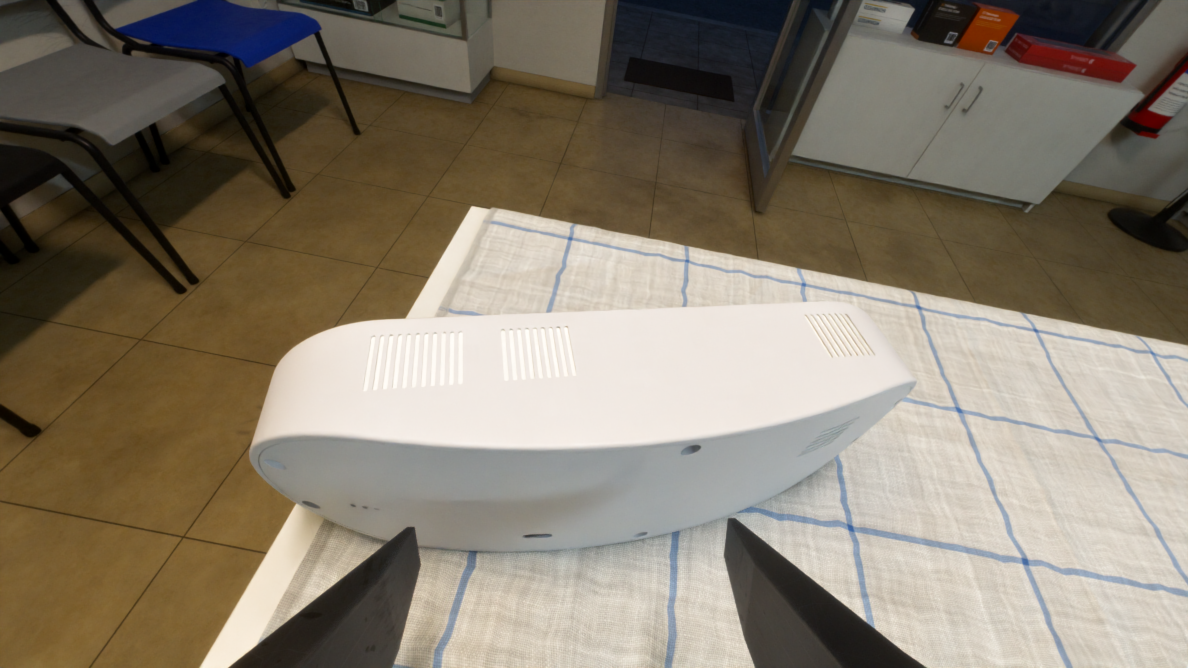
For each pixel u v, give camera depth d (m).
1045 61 2.034
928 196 2.425
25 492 1.000
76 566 0.928
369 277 1.537
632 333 0.126
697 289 0.255
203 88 1.344
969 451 0.209
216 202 1.675
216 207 1.658
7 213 1.319
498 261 0.249
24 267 1.381
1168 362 0.264
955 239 2.182
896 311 0.263
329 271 1.531
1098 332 0.272
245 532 1.006
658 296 0.248
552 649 0.141
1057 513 0.194
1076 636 0.163
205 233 1.568
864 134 2.266
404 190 1.868
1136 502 0.203
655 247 0.271
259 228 1.618
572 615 0.147
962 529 0.184
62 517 0.979
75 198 1.535
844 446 0.170
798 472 0.163
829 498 0.185
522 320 0.124
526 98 2.549
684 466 0.119
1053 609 0.168
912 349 0.247
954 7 1.969
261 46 1.530
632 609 0.150
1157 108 2.181
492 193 1.933
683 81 2.995
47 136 1.112
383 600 0.081
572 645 0.142
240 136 1.961
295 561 0.147
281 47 1.593
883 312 0.262
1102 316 1.937
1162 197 2.611
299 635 0.067
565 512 0.131
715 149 2.452
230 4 1.730
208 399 1.190
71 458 1.056
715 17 4.575
